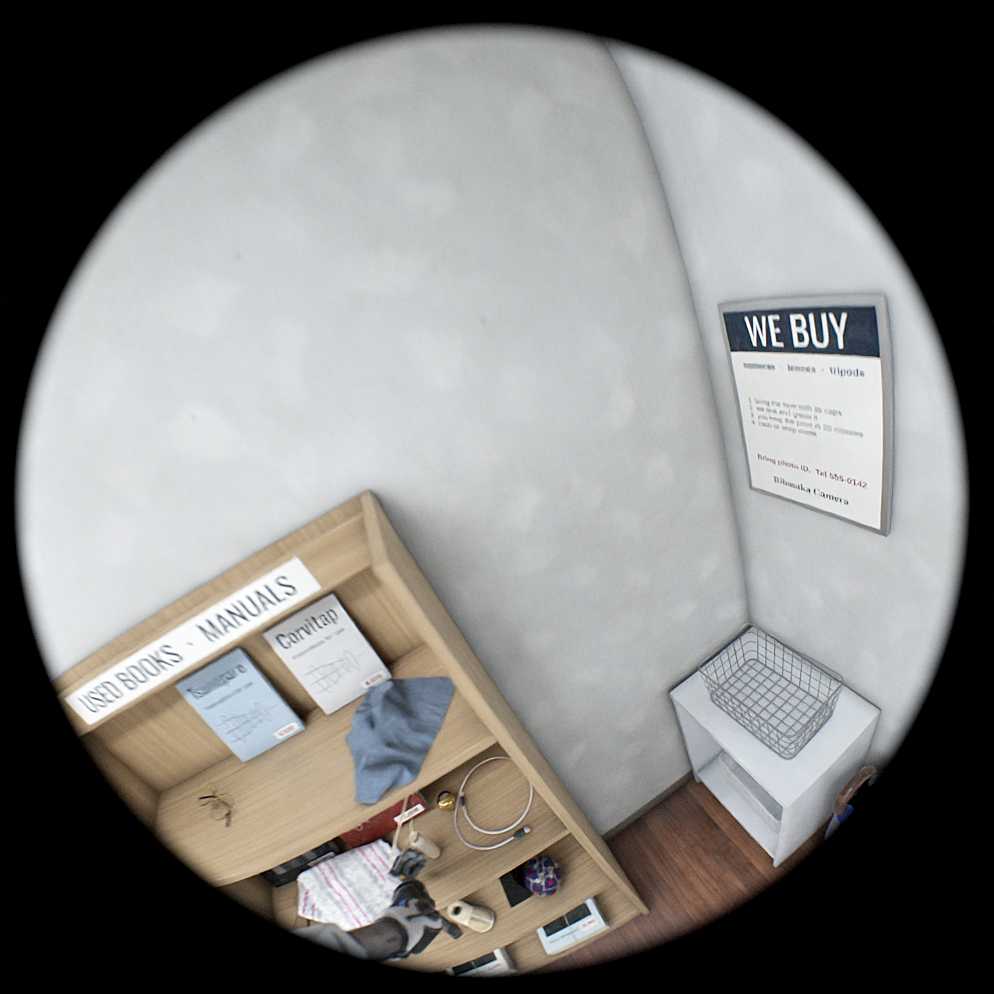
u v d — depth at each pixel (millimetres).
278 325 608
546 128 644
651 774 1364
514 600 918
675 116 625
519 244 693
